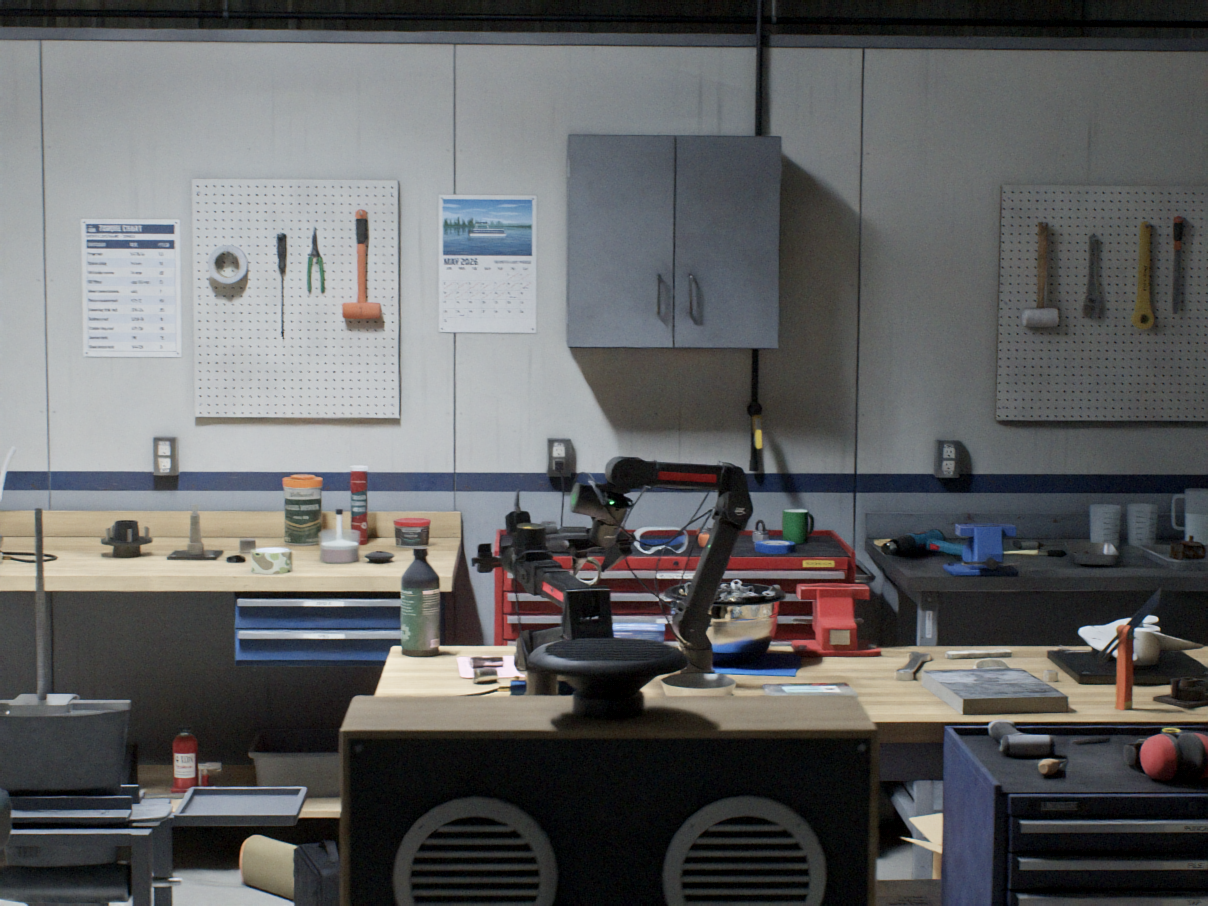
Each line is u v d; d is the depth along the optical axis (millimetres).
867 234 6496
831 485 6571
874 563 6600
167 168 6407
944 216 6498
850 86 6449
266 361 6450
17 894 4408
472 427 6516
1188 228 6500
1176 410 6556
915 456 6570
